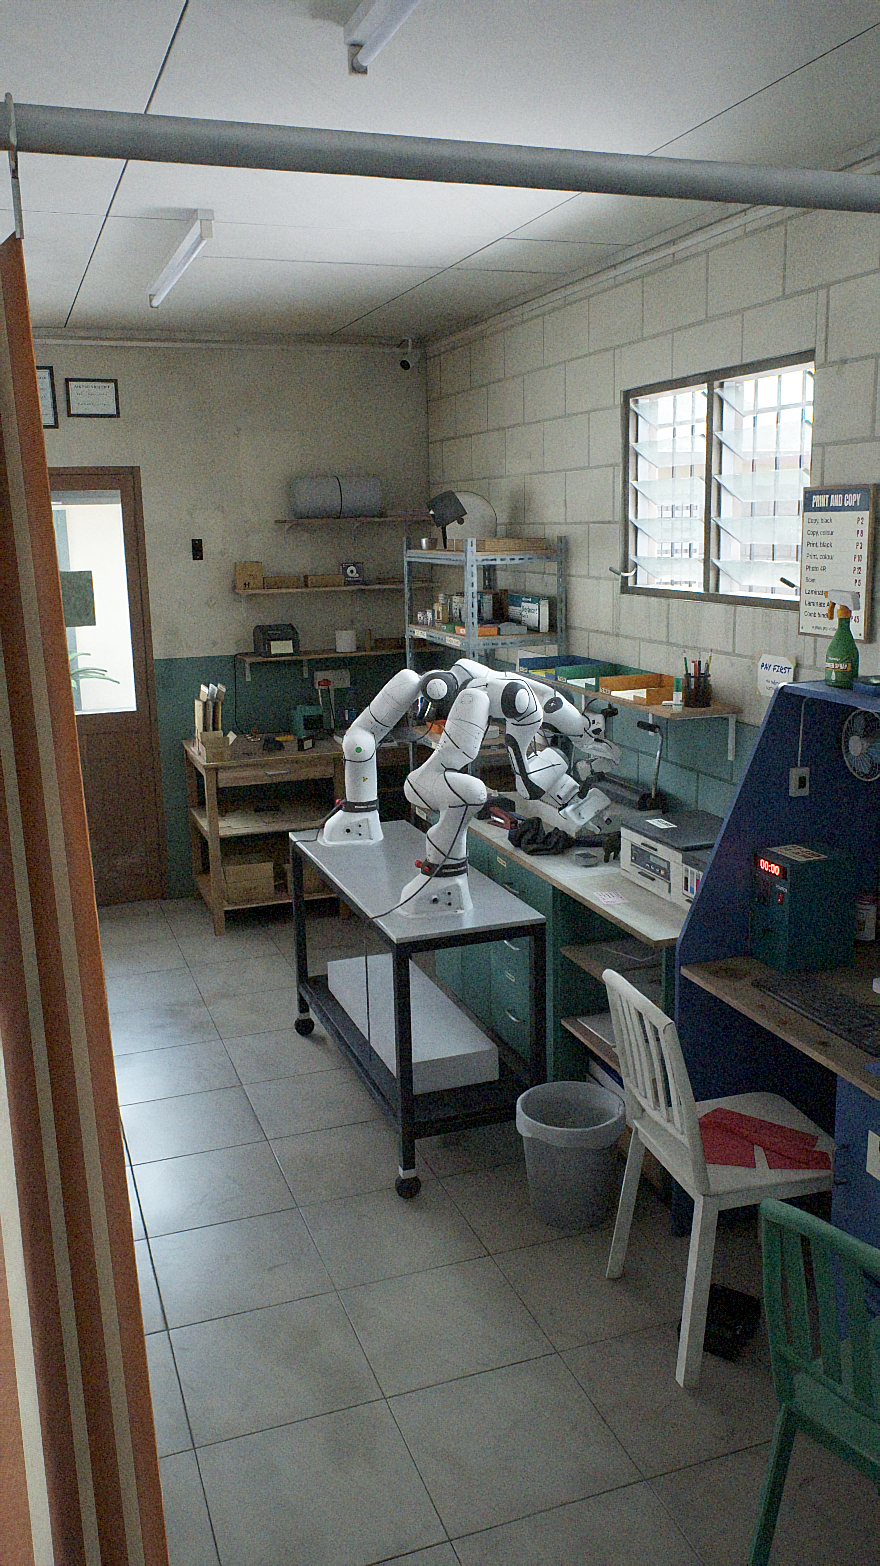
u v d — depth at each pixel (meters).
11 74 2.437
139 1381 0.756
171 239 3.875
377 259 4.246
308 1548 2.258
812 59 2.455
